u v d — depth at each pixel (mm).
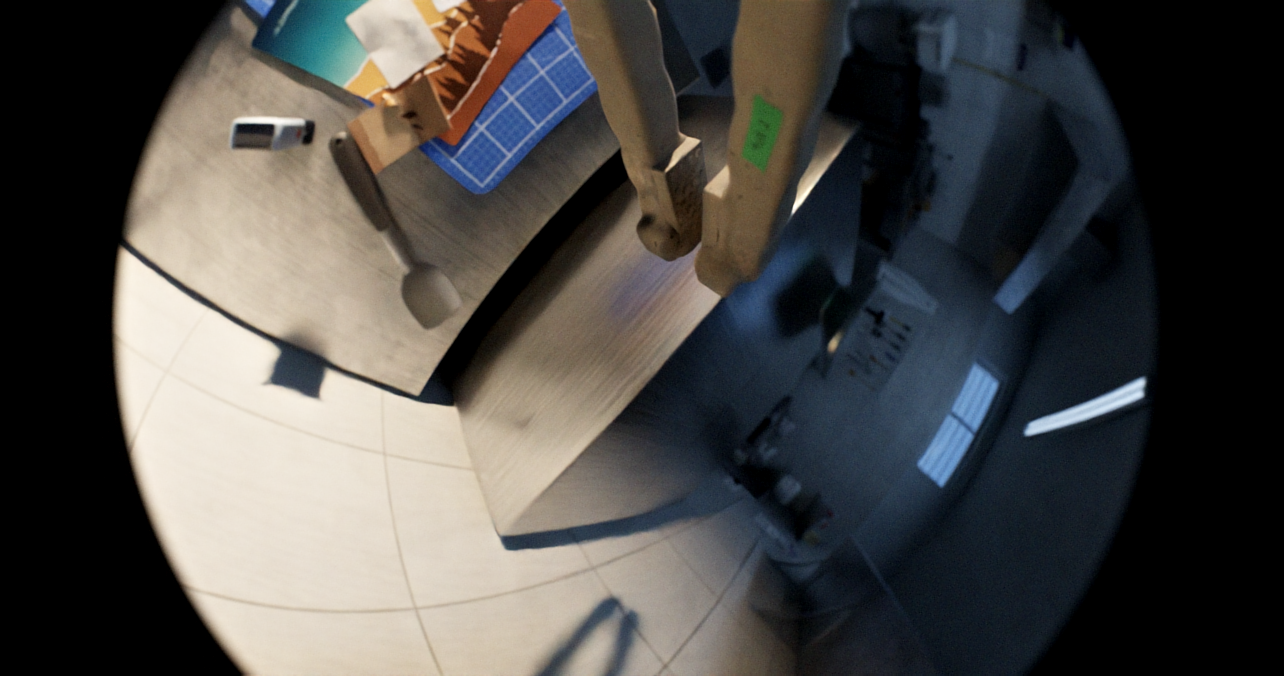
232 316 173
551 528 359
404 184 265
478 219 345
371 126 202
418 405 418
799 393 2535
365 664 84
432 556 235
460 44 210
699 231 103
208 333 128
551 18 240
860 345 2398
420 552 228
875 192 2330
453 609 197
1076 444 442
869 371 2270
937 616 694
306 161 175
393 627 134
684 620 397
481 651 173
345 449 244
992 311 1723
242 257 158
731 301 297
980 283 1865
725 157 363
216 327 142
